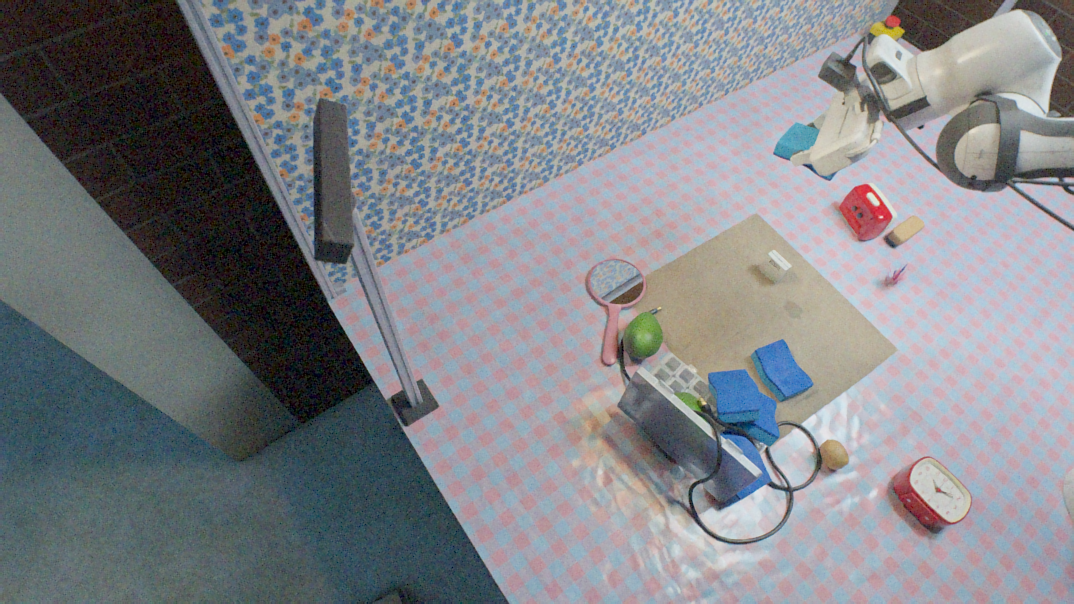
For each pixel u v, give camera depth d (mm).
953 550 833
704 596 786
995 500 877
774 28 1281
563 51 926
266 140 716
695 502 856
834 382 977
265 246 1031
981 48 608
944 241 1171
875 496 873
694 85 1257
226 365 1205
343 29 668
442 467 865
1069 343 1049
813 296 1073
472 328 998
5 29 566
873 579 807
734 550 821
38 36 590
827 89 1429
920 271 1123
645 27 1005
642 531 830
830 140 747
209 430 1338
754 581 799
